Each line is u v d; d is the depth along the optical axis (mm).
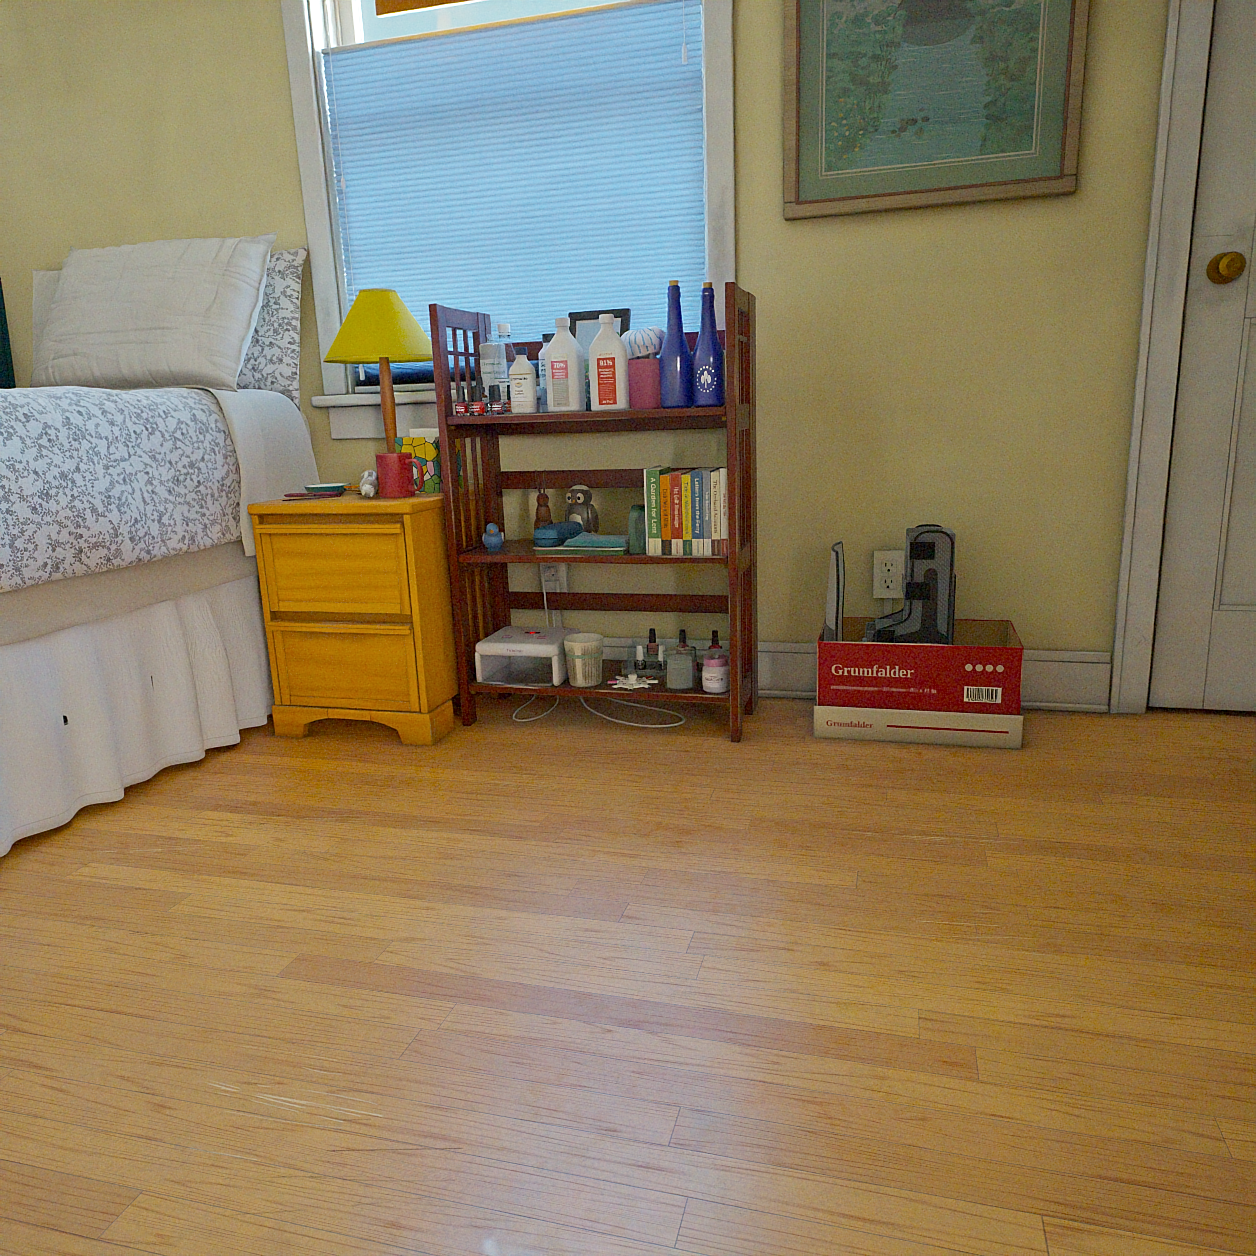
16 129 2646
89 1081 1094
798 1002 1184
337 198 2475
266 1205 912
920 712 2028
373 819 1768
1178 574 2112
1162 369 2012
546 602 2442
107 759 1841
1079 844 1568
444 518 2188
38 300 2640
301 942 1363
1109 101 1947
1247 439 2023
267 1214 902
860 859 1544
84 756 1823
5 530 1584
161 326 2248
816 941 1315
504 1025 1162
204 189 2534
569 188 2298
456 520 2170
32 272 2695
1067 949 1276
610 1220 879
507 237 2369
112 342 2282
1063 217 2015
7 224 2724
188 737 2051
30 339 2793
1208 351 2000
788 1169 929
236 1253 861
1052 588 2188
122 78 2525
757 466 2306
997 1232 853
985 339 2107
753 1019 1155
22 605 1686
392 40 2325
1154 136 1940
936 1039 1108
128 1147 992
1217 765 1872
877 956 1275
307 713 2218
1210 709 2195
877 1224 865
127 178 2588
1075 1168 919
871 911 1387
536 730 2224
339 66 2386
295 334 2457
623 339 2049
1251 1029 1107
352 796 1879
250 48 2412
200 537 2017
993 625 2196
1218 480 2049
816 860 1546
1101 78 1942
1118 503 2111
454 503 2158
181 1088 1076
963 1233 853
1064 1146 946
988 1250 835
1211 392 2015
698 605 2333
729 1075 1061
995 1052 1083
